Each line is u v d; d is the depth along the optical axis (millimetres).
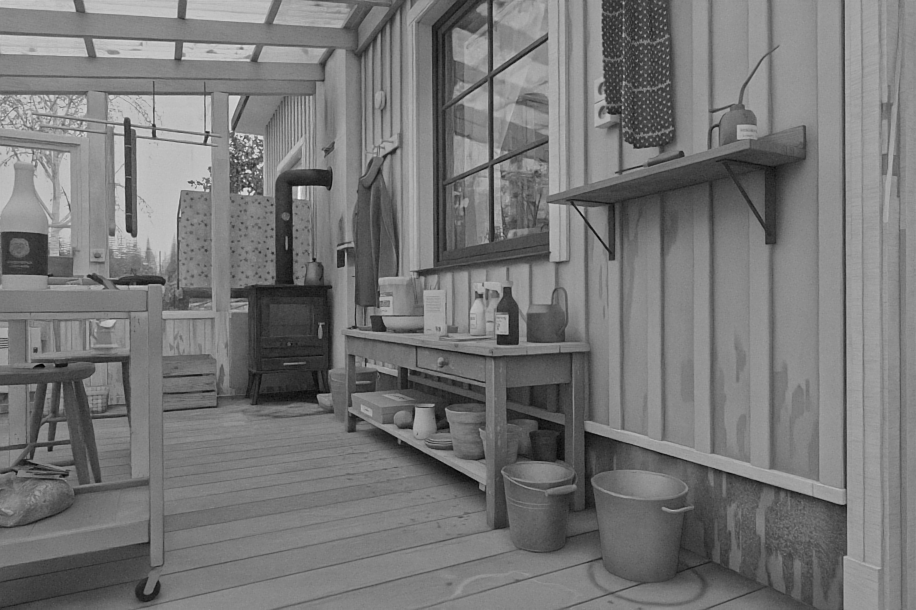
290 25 3481
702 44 1419
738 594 1262
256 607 1220
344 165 3762
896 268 1092
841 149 1135
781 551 1264
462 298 2576
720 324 1397
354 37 3669
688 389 1482
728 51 1373
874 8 1083
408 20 3048
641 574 1317
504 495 1650
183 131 3558
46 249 1212
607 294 1746
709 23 1410
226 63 3868
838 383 1141
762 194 1281
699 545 1455
